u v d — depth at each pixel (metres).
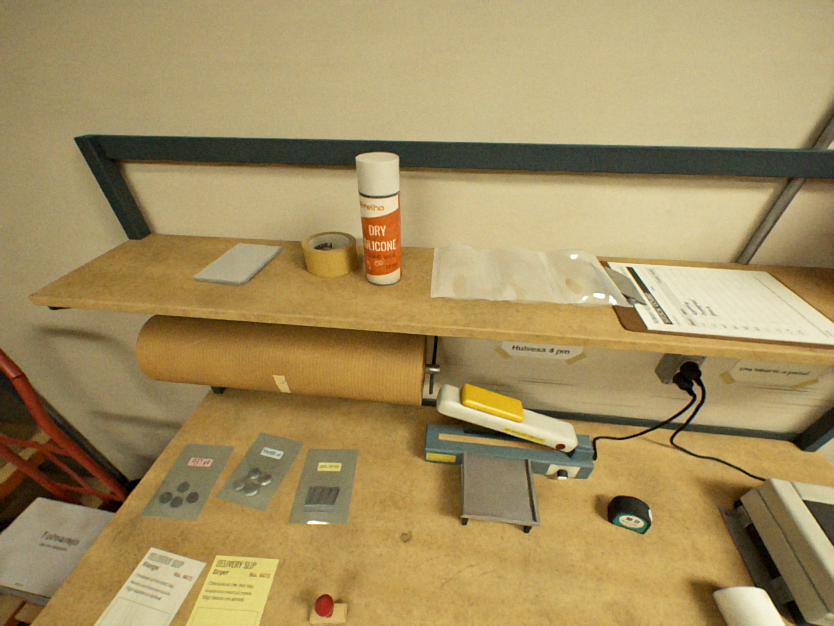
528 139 0.602
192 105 0.634
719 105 0.541
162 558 0.750
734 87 0.526
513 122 0.589
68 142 0.706
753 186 0.605
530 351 0.901
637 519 0.755
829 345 0.484
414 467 0.914
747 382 0.879
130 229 0.762
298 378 0.708
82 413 1.399
